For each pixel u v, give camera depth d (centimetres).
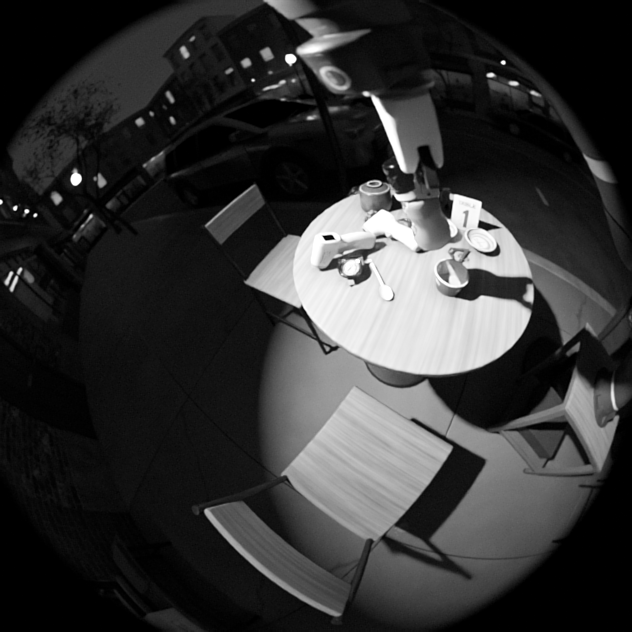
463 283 37.5
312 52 5.8
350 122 147.7
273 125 186.9
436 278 39.4
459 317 36.6
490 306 34.8
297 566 20.4
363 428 56.4
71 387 168.6
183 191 353.9
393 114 10.8
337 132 150.5
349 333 43.1
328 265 54.6
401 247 50.4
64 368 178.9
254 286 102.0
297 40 41.2
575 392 20.7
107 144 1137.1
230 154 222.0
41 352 143.1
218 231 85.6
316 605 10.5
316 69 7.8
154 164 1826.3
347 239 48.8
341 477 50.4
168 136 1715.6
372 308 44.3
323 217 67.1
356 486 47.7
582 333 26.7
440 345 35.5
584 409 15.8
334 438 57.4
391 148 196.6
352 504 44.8
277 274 100.8
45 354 151.1
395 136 13.2
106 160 1255.0
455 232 44.7
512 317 31.5
